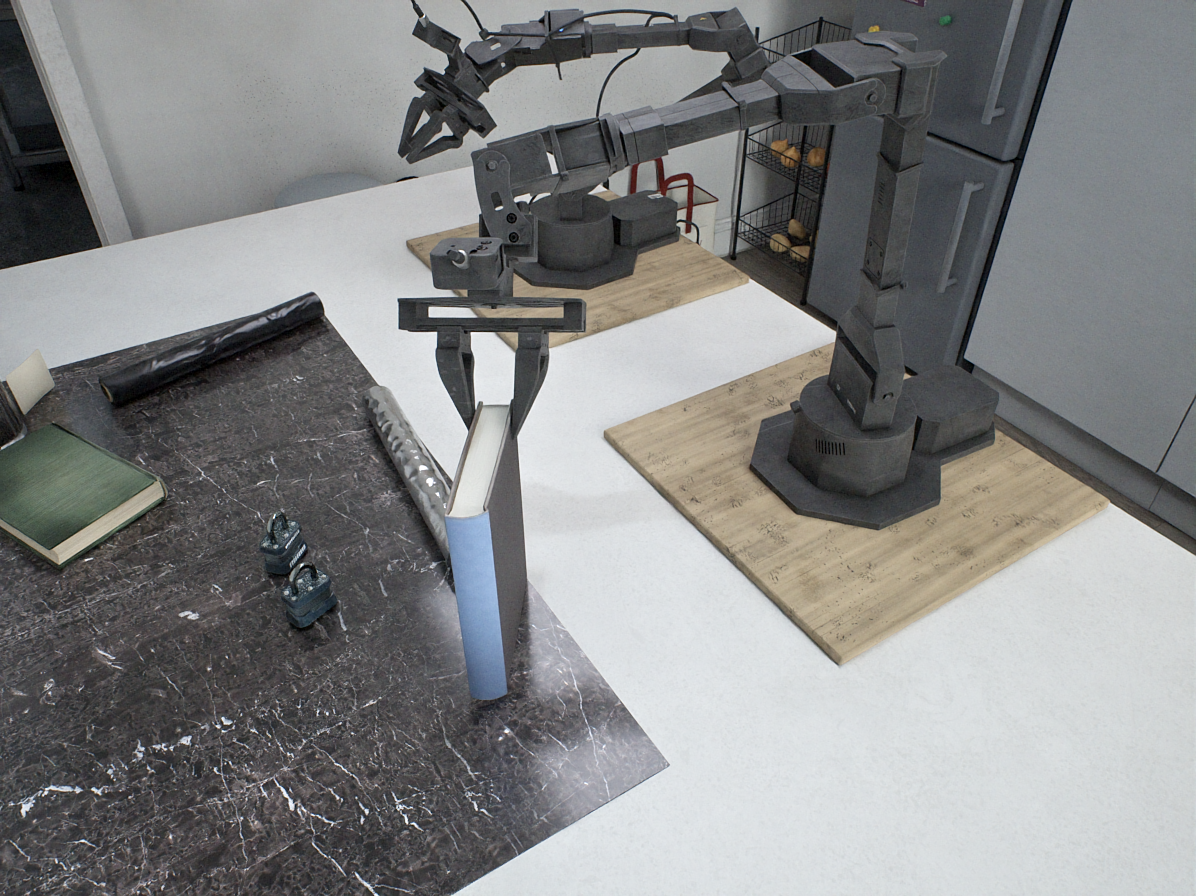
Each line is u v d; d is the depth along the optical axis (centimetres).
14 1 196.7
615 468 101.7
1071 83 203.4
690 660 80.5
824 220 282.2
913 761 72.6
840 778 71.4
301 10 222.2
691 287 132.8
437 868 65.5
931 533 91.7
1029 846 67.0
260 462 102.2
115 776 71.3
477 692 76.2
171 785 70.7
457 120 117.4
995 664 80.2
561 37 116.1
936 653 81.2
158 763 72.2
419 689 77.8
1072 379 227.4
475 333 124.8
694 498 95.9
